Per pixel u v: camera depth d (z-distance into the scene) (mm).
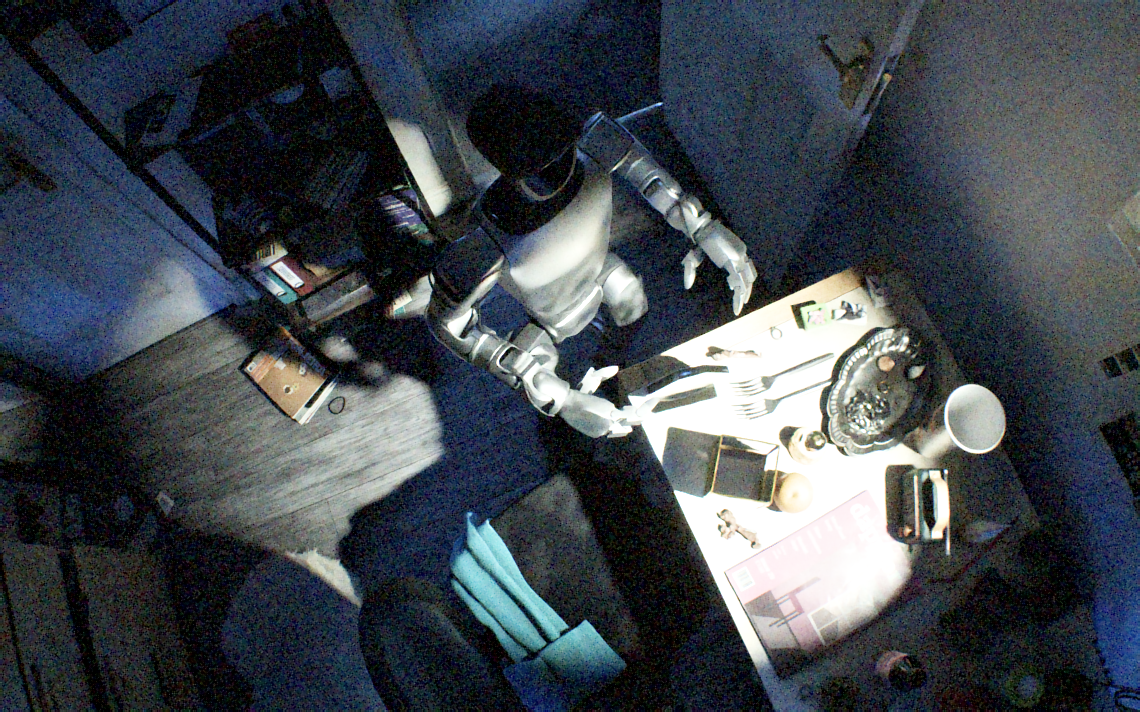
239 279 2079
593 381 1079
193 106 1260
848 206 1558
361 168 1605
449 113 2377
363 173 1623
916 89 1110
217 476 2008
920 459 1069
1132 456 877
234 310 2209
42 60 998
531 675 1233
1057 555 1024
